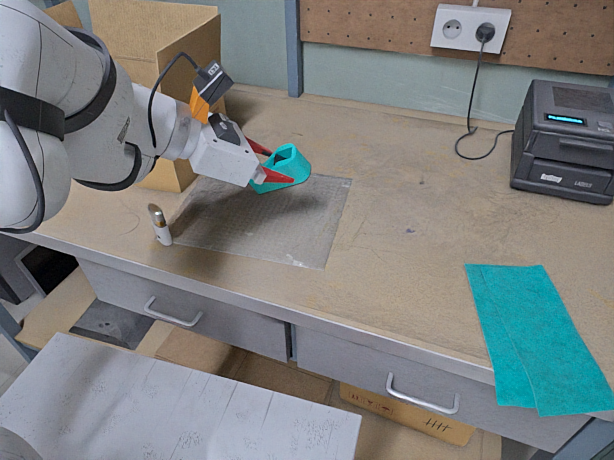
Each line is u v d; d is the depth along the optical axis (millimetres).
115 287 792
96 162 405
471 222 738
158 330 1342
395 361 621
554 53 864
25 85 272
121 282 770
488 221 740
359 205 777
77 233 728
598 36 820
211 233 724
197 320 721
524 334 562
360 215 756
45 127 285
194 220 750
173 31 839
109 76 368
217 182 836
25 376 560
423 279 642
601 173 724
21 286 1671
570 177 744
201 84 516
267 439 497
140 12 842
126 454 486
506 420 617
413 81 1024
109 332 1275
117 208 778
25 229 296
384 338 566
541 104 761
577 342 546
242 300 632
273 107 1078
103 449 491
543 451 712
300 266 664
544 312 587
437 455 1057
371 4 927
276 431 504
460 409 642
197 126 536
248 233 723
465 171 855
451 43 884
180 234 723
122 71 410
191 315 756
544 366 527
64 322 1368
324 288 631
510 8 841
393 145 933
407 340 562
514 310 590
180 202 789
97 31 889
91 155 397
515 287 621
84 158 395
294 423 511
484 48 868
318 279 644
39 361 577
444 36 881
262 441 495
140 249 697
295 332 698
